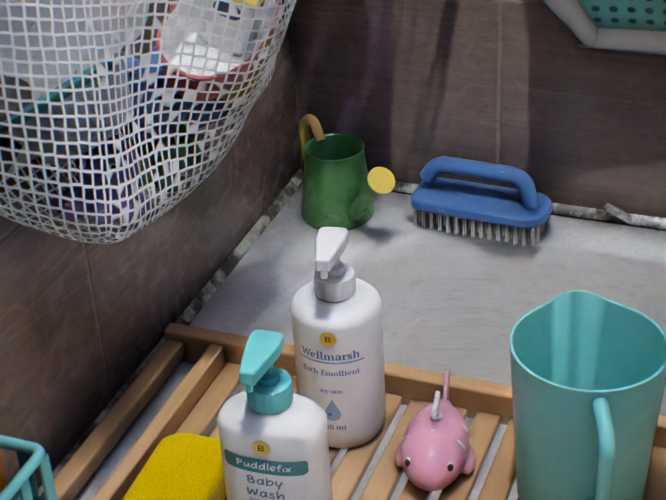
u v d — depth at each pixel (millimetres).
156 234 1220
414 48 1407
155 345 1253
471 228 1400
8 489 858
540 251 1403
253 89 1094
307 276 1358
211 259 1344
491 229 1394
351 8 1410
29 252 1022
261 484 953
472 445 1101
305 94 1487
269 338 915
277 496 955
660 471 1063
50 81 1007
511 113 1405
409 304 1448
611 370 1033
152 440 1100
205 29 1046
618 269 1379
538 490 995
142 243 1196
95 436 1114
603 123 1372
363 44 1427
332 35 1435
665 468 1066
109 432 1118
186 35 1054
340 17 1420
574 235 1399
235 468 956
